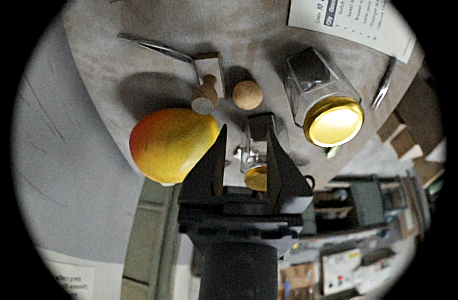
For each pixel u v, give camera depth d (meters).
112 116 0.304
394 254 1.597
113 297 0.308
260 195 1.850
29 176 0.144
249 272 0.091
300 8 0.146
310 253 1.944
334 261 1.755
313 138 0.162
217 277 0.091
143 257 1.105
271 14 0.159
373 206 1.742
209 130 0.232
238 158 0.374
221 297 0.080
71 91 0.228
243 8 0.157
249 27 0.175
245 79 0.235
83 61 0.202
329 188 2.037
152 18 0.165
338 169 0.407
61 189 0.218
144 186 1.479
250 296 0.079
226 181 0.485
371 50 0.165
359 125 0.141
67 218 0.224
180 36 0.187
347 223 1.894
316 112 0.138
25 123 0.134
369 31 0.143
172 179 0.243
